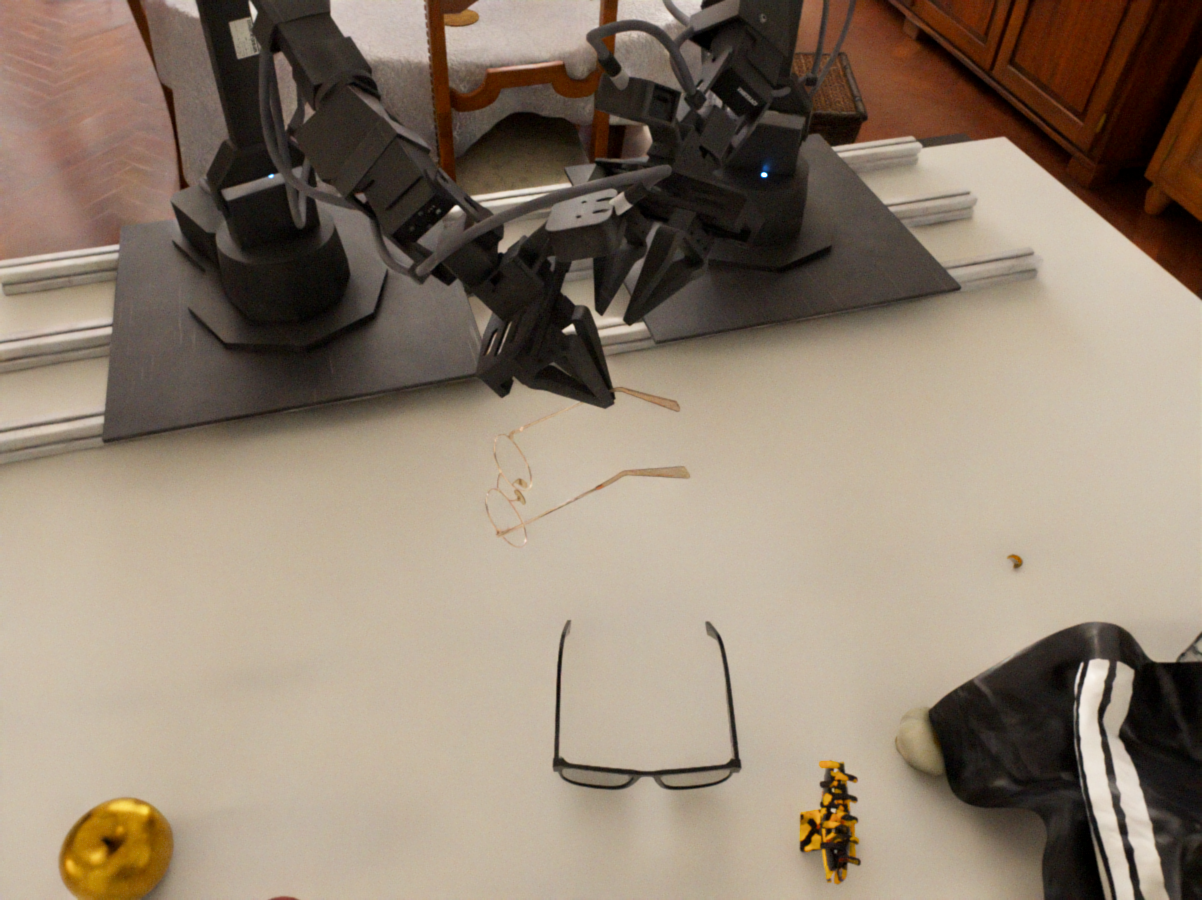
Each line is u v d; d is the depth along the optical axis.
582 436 0.974
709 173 0.740
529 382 0.718
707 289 1.095
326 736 0.738
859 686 0.780
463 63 1.901
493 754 0.731
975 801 0.699
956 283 1.114
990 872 0.678
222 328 1.011
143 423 0.922
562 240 0.634
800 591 0.845
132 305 1.050
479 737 0.741
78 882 0.611
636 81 0.644
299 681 0.771
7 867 0.665
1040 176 1.363
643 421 0.992
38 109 3.247
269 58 0.704
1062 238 1.251
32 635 0.796
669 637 0.808
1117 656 0.760
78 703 0.753
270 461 0.940
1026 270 1.177
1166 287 1.180
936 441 0.981
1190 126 2.712
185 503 0.900
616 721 0.753
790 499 0.921
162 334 1.016
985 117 3.364
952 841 0.692
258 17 0.688
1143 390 1.044
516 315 0.687
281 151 0.755
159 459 0.939
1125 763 0.685
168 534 0.873
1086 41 2.907
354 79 0.662
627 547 0.875
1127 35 2.748
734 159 1.122
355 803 0.702
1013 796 0.691
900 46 3.771
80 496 0.903
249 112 0.902
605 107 0.663
